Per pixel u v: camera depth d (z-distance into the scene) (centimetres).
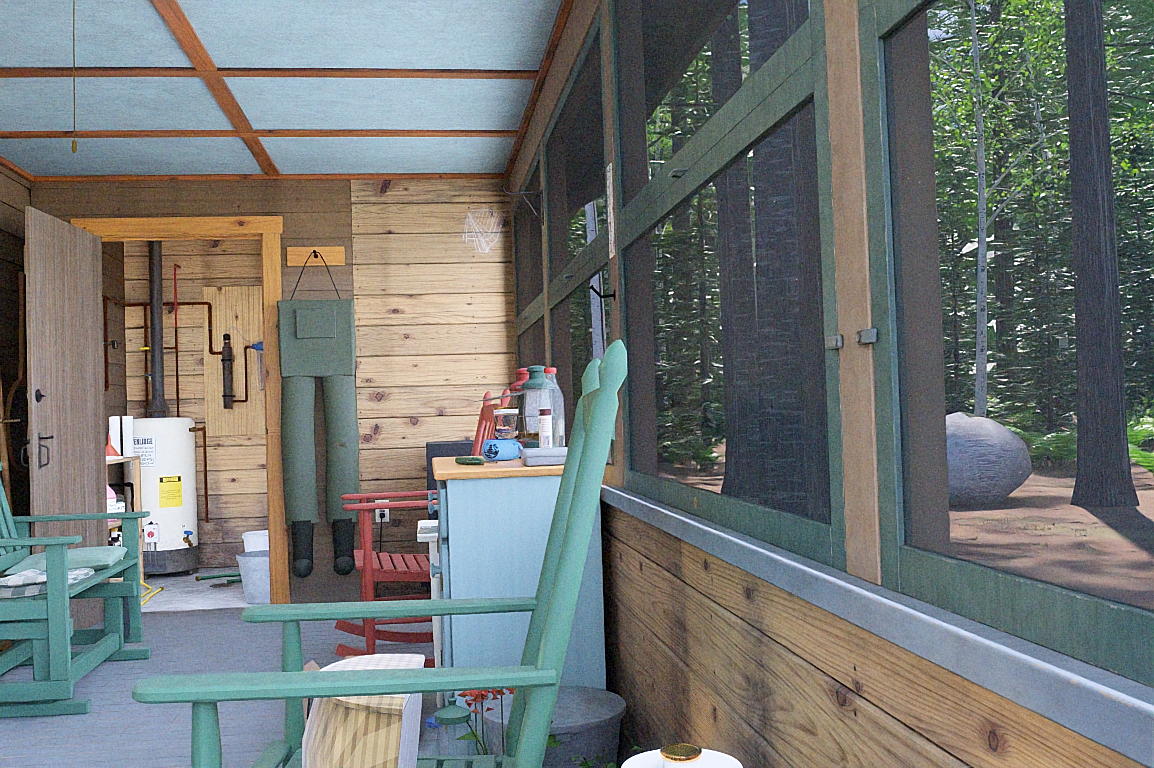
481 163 539.8
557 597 137.6
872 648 116.3
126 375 698.0
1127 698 69.3
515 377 564.0
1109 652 75.9
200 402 704.7
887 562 113.5
